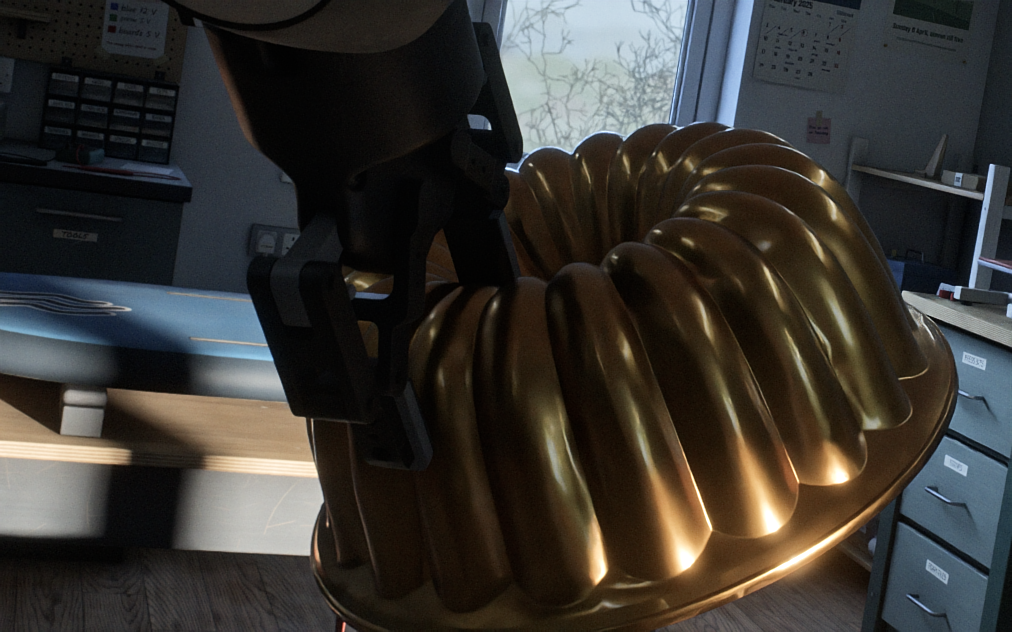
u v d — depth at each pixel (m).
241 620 3.886
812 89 5.280
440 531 0.596
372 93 0.507
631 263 0.600
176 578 4.094
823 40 5.267
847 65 5.304
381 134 0.516
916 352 0.674
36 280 2.399
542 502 0.583
